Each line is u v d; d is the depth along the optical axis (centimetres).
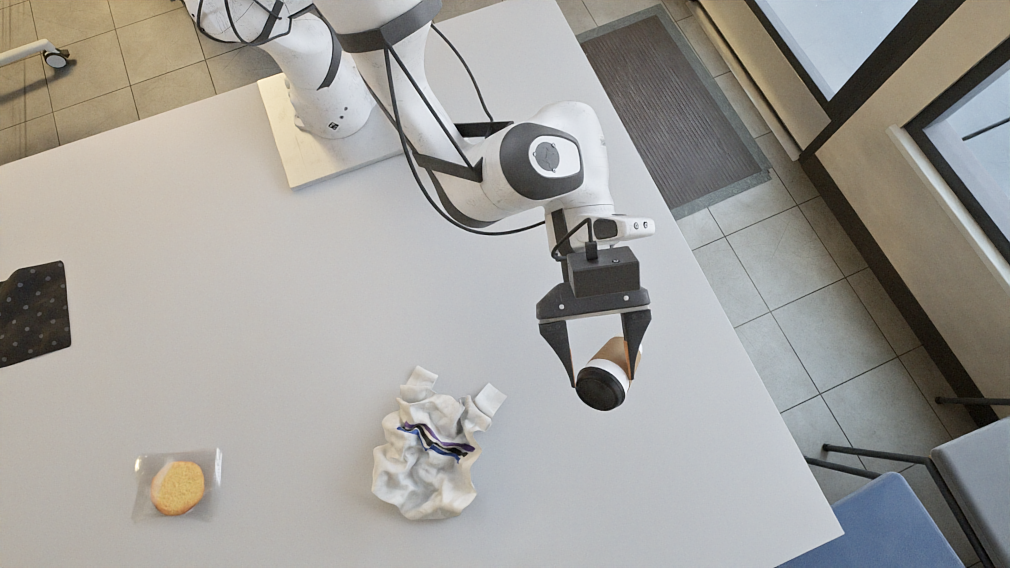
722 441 95.2
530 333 101.4
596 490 93.0
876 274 198.5
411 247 106.8
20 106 224.7
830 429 183.0
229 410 97.5
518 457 94.7
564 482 93.4
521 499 92.6
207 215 109.3
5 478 94.3
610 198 64.2
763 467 93.9
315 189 110.9
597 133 63.4
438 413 92.5
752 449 94.8
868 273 199.8
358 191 110.7
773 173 212.6
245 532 91.4
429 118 62.4
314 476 94.0
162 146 114.2
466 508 92.2
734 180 211.4
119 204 110.2
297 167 110.8
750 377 98.6
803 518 91.4
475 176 58.3
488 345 100.8
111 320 102.8
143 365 100.1
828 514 91.5
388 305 103.3
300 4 84.0
